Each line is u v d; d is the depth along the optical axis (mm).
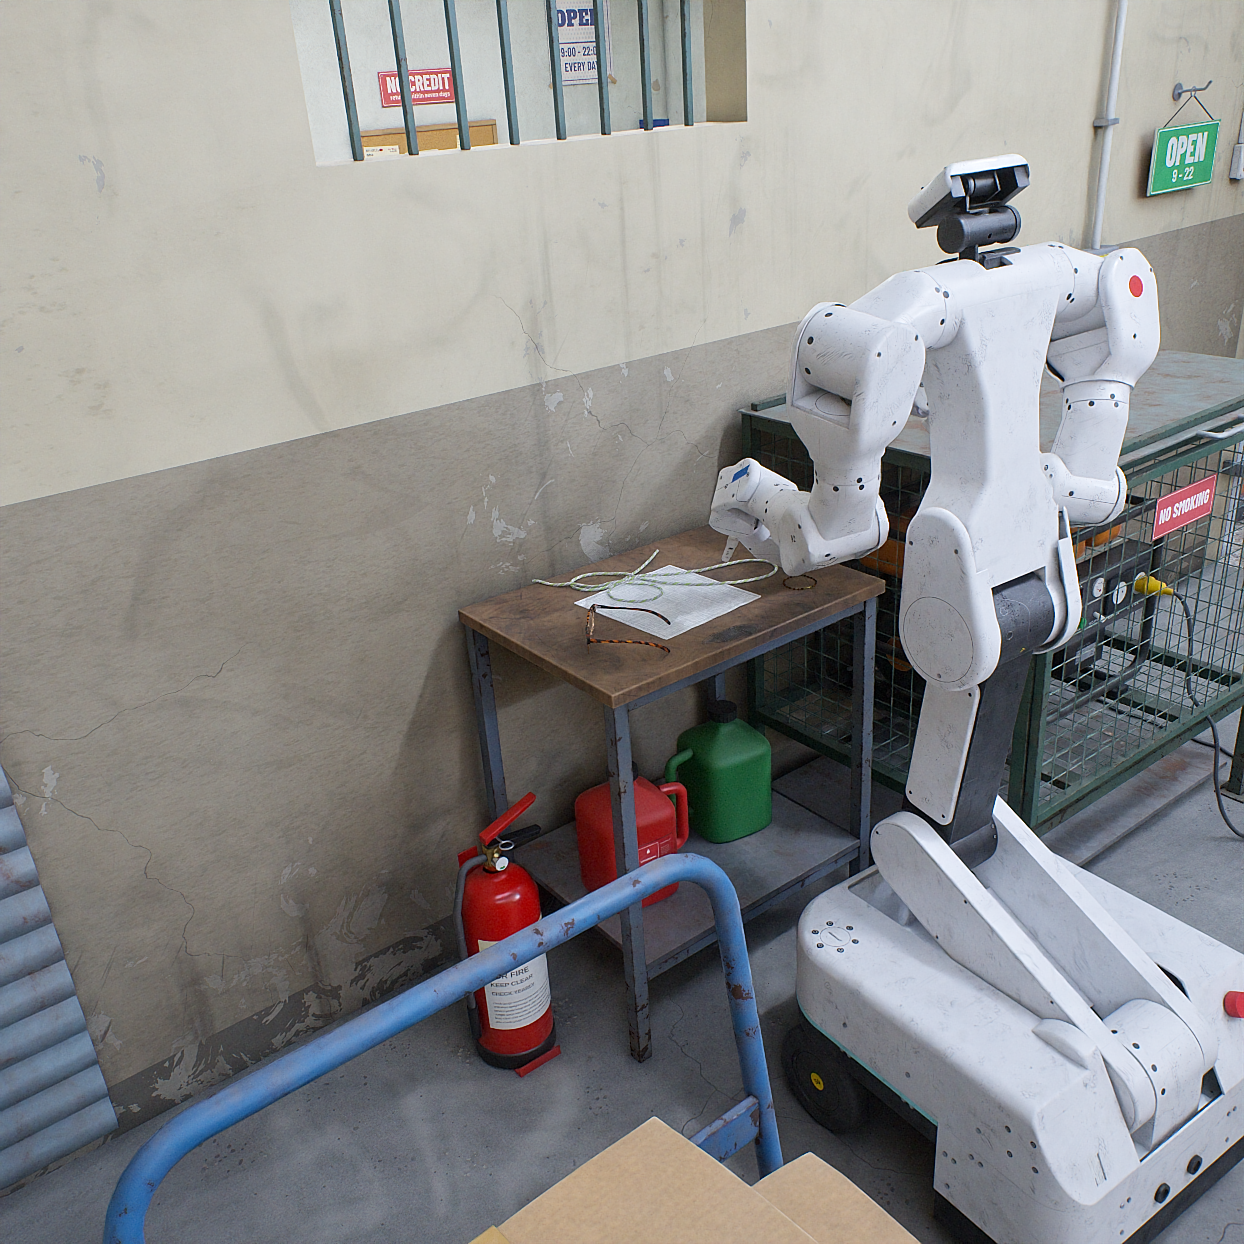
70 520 1783
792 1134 2061
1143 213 3249
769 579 2258
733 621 2099
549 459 2284
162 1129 876
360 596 2121
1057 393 2454
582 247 2186
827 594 2179
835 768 2947
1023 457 1627
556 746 2519
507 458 2224
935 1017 1767
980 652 1628
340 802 2227
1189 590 3951
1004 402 1582
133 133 1681
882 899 2131
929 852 1856
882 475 2839
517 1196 1983
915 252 2741
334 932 2310
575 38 5059
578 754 2566
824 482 1560
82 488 1780
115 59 1642
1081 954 1870
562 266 2172
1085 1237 1649
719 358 2472
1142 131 3132
